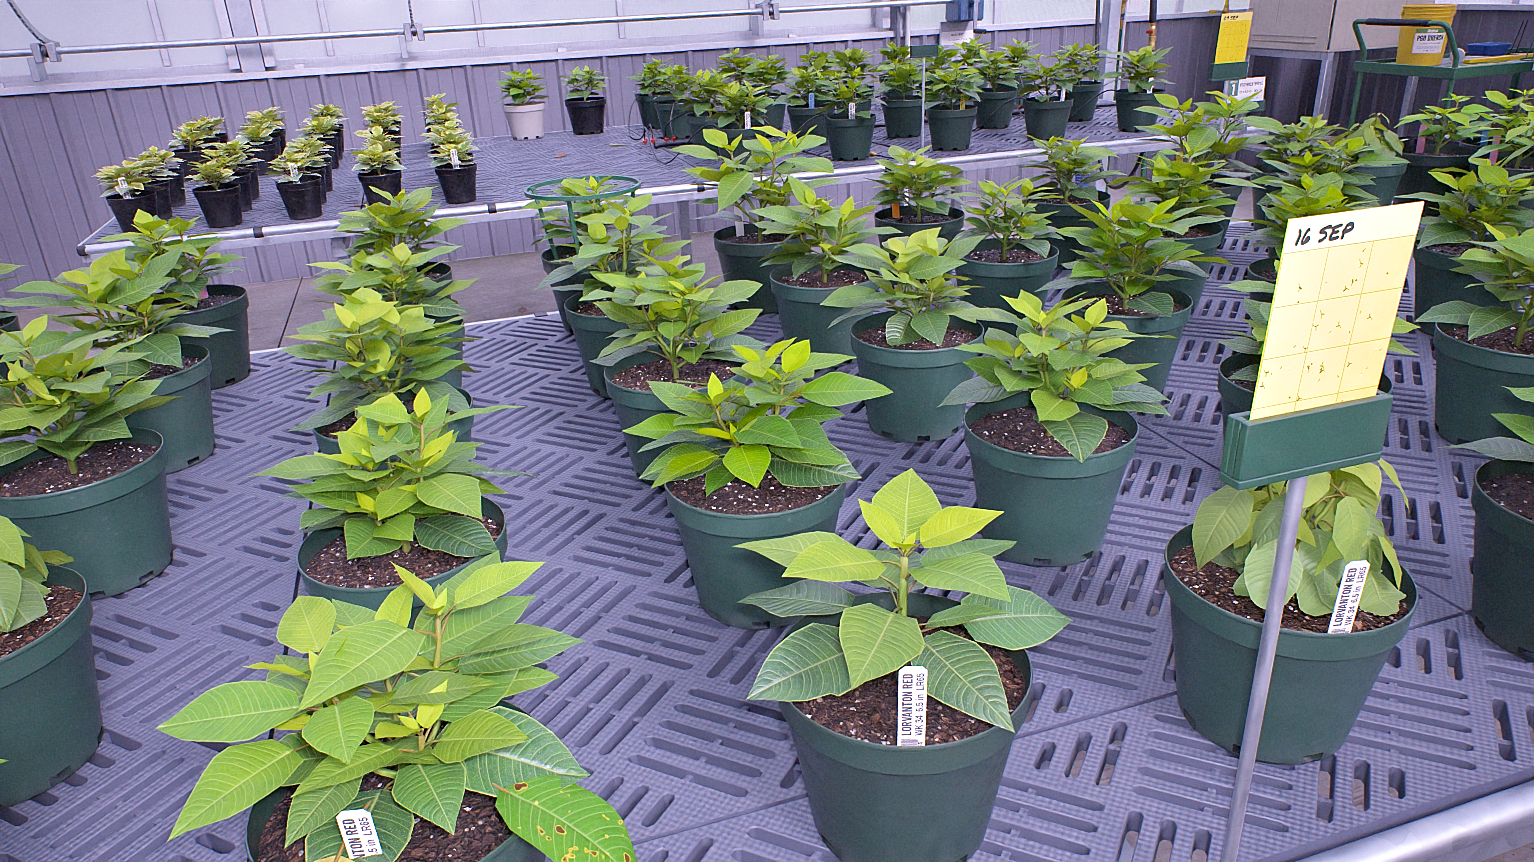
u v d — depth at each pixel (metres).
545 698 0.867
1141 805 0.715
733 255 1.749
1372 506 0.740
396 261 1.322
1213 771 0.749
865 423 1.344
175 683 0.897
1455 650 0.865
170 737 0.827
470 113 5.267
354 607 0.618
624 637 0.926
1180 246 1.310
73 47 4.547
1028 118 3.420
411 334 1.072
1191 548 0.805
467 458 0.865
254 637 0.959
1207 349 1.580
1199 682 0.753
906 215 1.959
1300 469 0.503
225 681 0.892
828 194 6.042
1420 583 0.950
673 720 0.820
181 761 0.807
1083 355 0.926
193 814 0.495
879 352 1.226
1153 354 1.319
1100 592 0.963
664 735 0.803
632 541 1.086
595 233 1.443
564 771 0.569
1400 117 5.982
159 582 1.050
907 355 1.211
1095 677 0.851
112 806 0.764
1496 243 1.195
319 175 2.739
